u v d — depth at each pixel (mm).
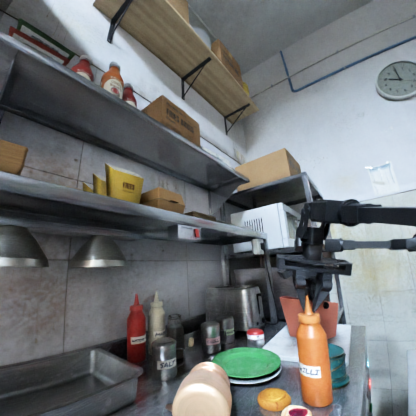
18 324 491
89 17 870
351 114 1470
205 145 1435
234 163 1741
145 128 733
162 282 900
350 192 1398
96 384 483
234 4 1545
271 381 469
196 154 927
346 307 1286
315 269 407
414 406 367
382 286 1183
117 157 856
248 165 1352
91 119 664
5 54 413
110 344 640
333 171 1494
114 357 514
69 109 610
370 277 1234
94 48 864
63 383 477
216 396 307
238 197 1416
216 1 1520
